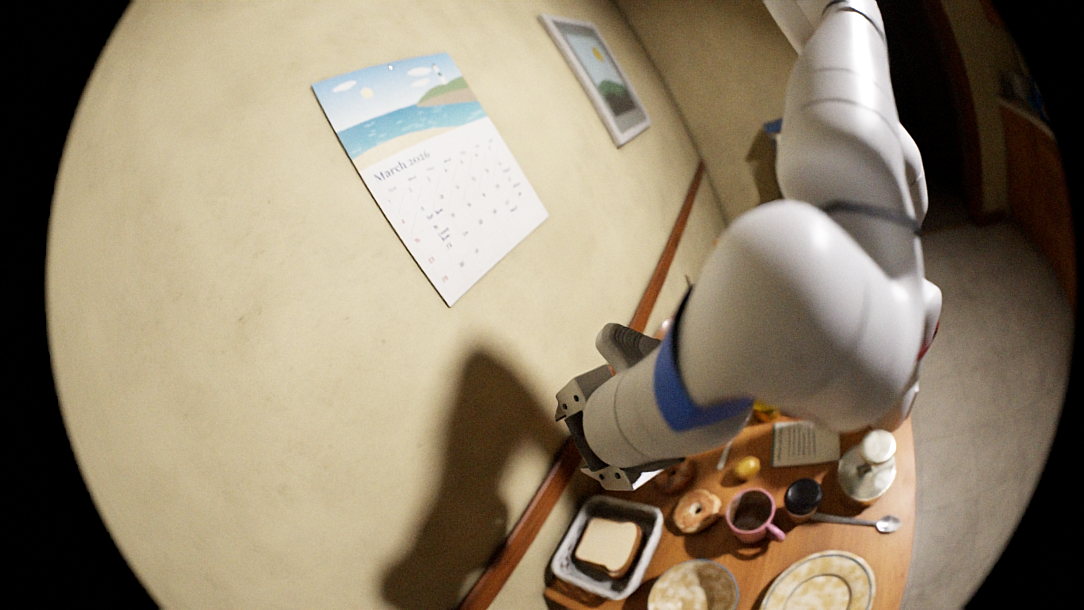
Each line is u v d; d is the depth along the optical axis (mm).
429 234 452
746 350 79
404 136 433
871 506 268
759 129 1542
